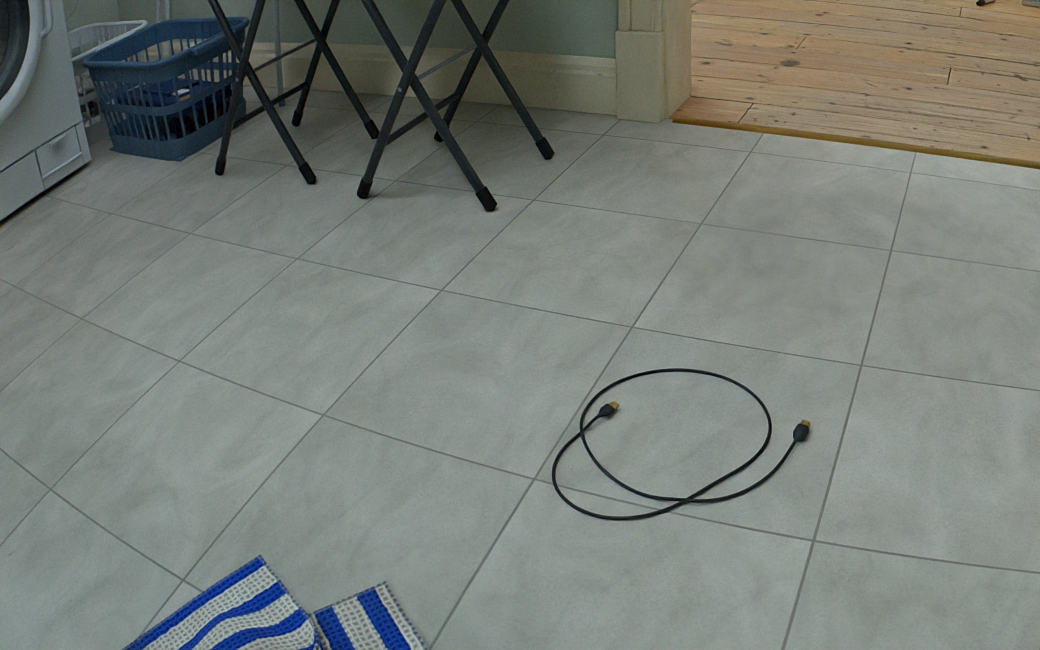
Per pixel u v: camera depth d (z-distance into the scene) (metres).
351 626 0.670
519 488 0.870
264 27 1.901
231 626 0.613
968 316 1.217
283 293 1.147
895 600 0.777
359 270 1.222
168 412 0.879
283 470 0.836
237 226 1.314
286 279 1.181
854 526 0.862
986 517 0.878
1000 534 0.856
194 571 0.679
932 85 2.099
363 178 1.404
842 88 2.037
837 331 1.169
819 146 1.720
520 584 0.756
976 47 2.432
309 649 0.626
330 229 1.327
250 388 0.949
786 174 1.597
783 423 0.999
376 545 0.768
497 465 0.897
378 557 0.755
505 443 0.929
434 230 1.345
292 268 1.210
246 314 1.089
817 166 1.635
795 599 0.773
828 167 1.634
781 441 0.972
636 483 0.896
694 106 1.886
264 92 1.405
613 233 1.370
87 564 0.636
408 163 1.569
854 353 1.128
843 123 1.838
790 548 0.831
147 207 1.355
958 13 2.785
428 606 0.713
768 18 2.577
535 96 1.829
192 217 1.332
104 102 1.505
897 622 0.753
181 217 1.329
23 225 1.250
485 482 0.871
